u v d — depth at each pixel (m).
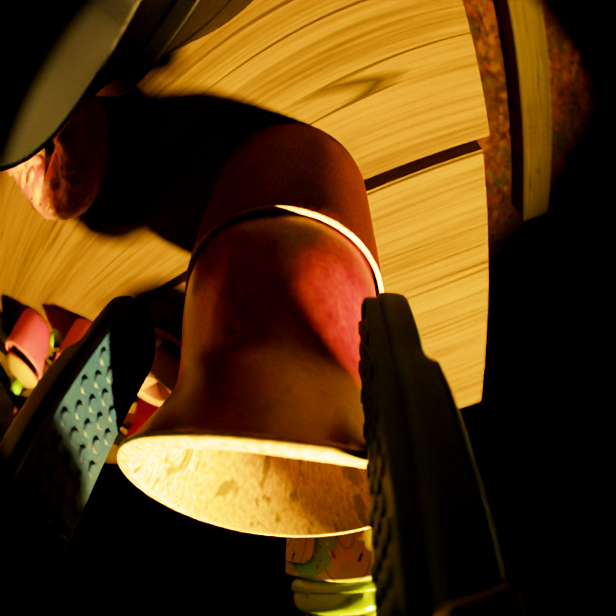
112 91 0.053
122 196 0.157
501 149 0.876
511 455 3.247
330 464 0.120
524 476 4.461
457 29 0.101
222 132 0.139
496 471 3.697
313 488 0.122
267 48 0.113
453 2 0.092
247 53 0.114
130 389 0.066
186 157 0.146
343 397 0.074
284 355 0.077
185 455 0.102
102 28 0.073
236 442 0.051
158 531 10.674
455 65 0.113
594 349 1.739
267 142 0.126
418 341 0.055
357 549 0.148
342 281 0.096
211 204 0.121
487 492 4.741
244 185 0.110
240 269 0.090
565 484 2.408
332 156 0.129
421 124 0.135
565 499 2.345
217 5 0.059
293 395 0.066
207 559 2.989
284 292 0.087
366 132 0.140
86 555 1.815
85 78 0.056
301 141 0.127
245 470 0.123
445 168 0.150
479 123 0.130
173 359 0.236
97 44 0.069
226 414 0.057
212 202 0.122
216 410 0.059
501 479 4.164
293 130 0.132
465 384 0.298
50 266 0.187
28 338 0.204
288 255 0.092
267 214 0.100
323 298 0.090
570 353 1.737
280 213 0.101
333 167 0.124
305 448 0.052
